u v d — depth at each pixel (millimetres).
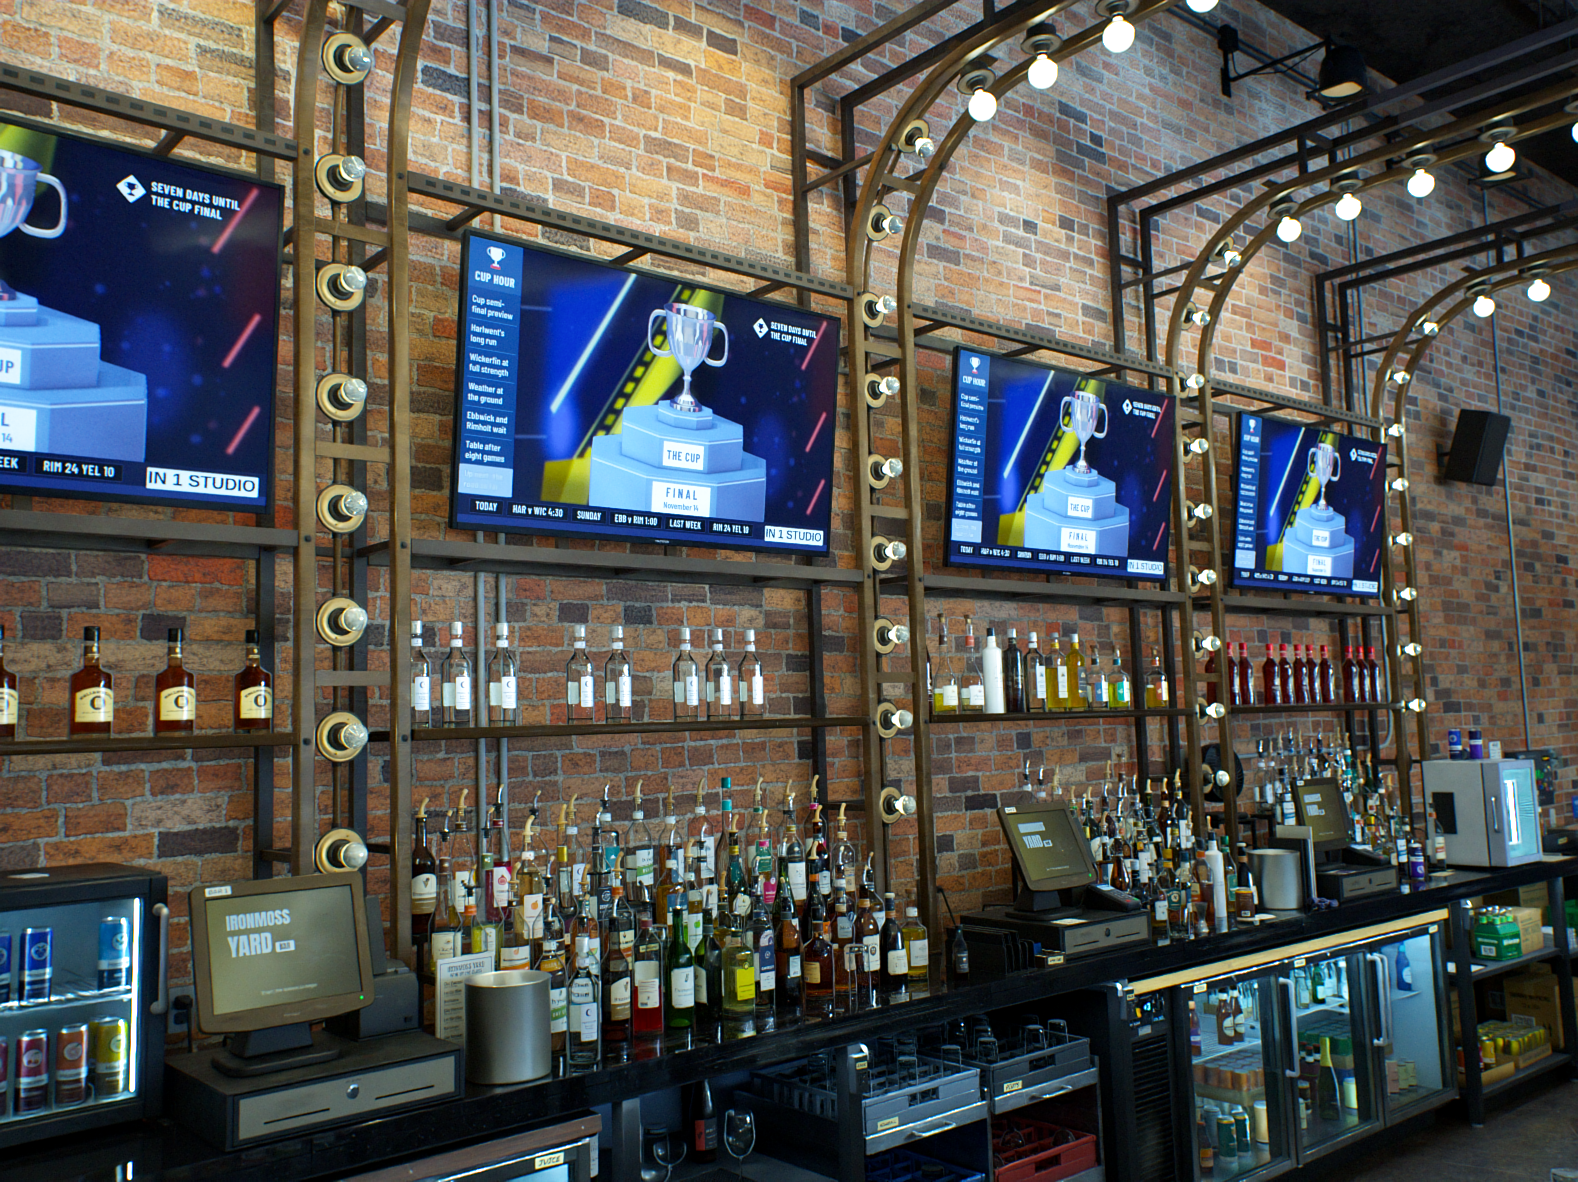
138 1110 2823
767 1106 4077
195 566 3454
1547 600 9068
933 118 5481
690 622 4452
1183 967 4867
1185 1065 4787
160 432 3111
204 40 3599
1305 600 7046
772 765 4622
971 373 4880
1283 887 5395
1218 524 5971
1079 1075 4416
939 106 5512
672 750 4357
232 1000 2784
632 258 4208
